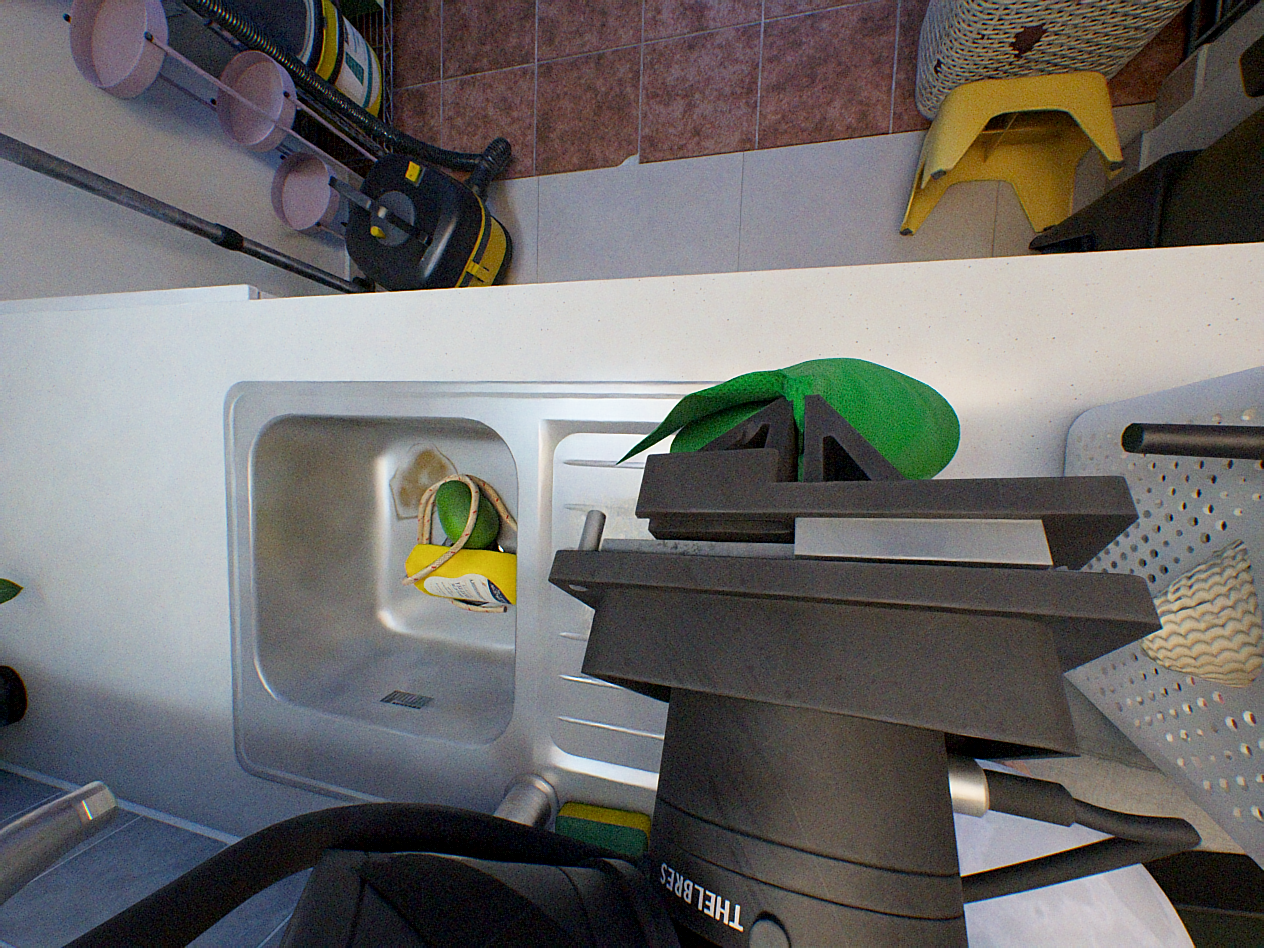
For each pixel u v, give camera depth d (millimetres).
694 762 85
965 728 68
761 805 74
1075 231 927
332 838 66
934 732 83
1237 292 299
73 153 869
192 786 575
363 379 472
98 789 229
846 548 87
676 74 1256
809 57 1173
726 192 1243
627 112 1295
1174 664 196
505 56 1374
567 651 440
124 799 609
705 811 79
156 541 563
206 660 554
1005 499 79
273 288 1231
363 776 503
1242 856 312
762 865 71
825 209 1186
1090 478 76
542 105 1355
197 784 572
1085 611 67
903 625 78
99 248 909
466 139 1423
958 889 75
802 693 78
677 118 1263
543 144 1362
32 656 638
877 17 1130
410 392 456
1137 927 195
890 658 76
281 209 1229
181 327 530
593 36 1305
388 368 464
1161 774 324
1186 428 146
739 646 86
